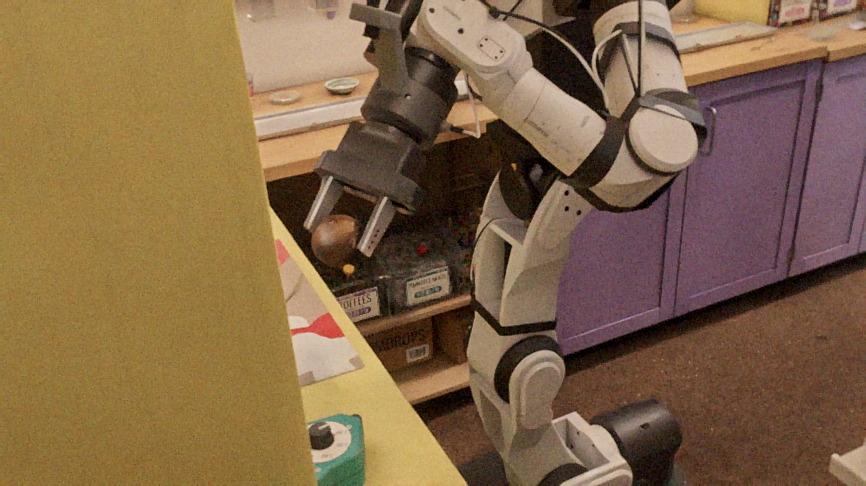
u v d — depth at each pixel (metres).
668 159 0.842
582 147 0.862
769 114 2.349
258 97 2.186
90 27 0.471
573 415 1.787
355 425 0.873
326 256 0.823
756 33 2.400
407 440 0.920
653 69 0.907
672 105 0.879
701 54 2.296
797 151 2.458
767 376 2.395
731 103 2.266
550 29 0.865
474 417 2.311
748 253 2.563
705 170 2.330
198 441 0.620
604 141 0.854
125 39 0.482
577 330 2.374
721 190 2.393
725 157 2.343
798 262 2.685
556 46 1.139
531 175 1.324
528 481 1.607
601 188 0.885
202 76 0.510
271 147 1.840
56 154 0.491
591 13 0.982
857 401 2.274
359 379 1.026
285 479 0.672
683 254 2.428
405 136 0.841
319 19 2.213
